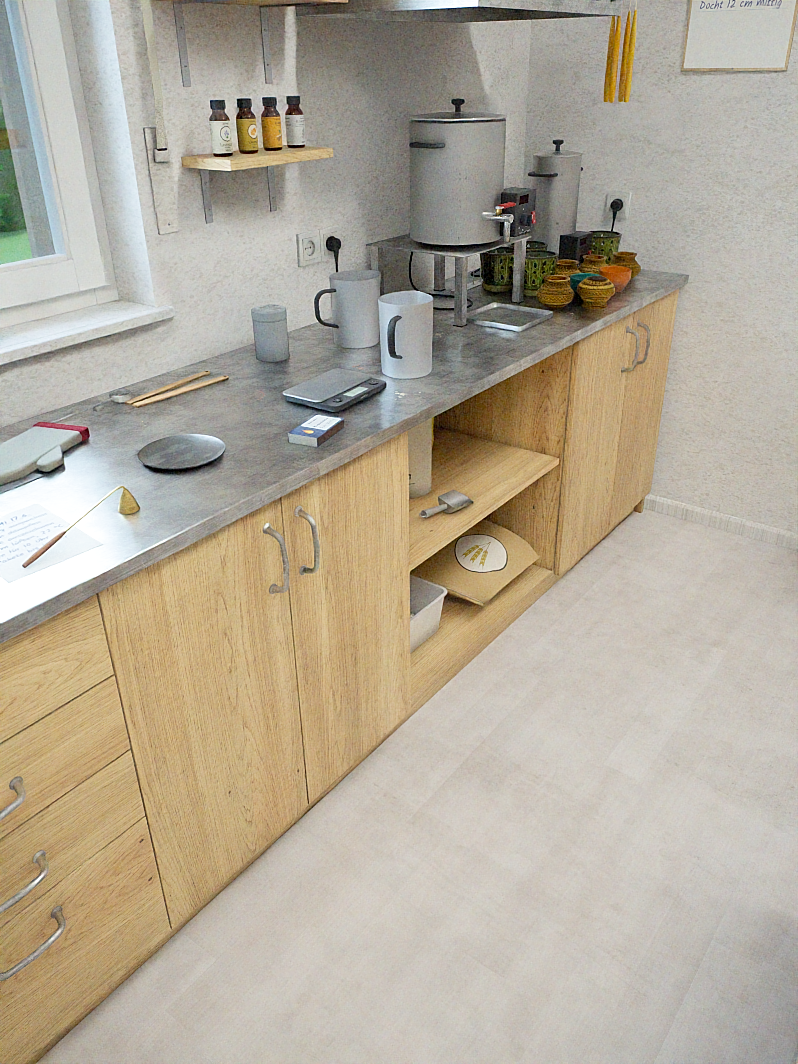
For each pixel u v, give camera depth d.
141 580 1.330
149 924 1.580
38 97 1.751
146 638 1.373
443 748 2.192
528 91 2.980
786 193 2.628
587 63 2.826
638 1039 1.536
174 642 1.427
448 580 2.545
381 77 2.376
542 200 2.772
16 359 1.715
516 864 1.873
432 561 2.595
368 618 1.894
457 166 2.234
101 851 1.426
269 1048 1.531
